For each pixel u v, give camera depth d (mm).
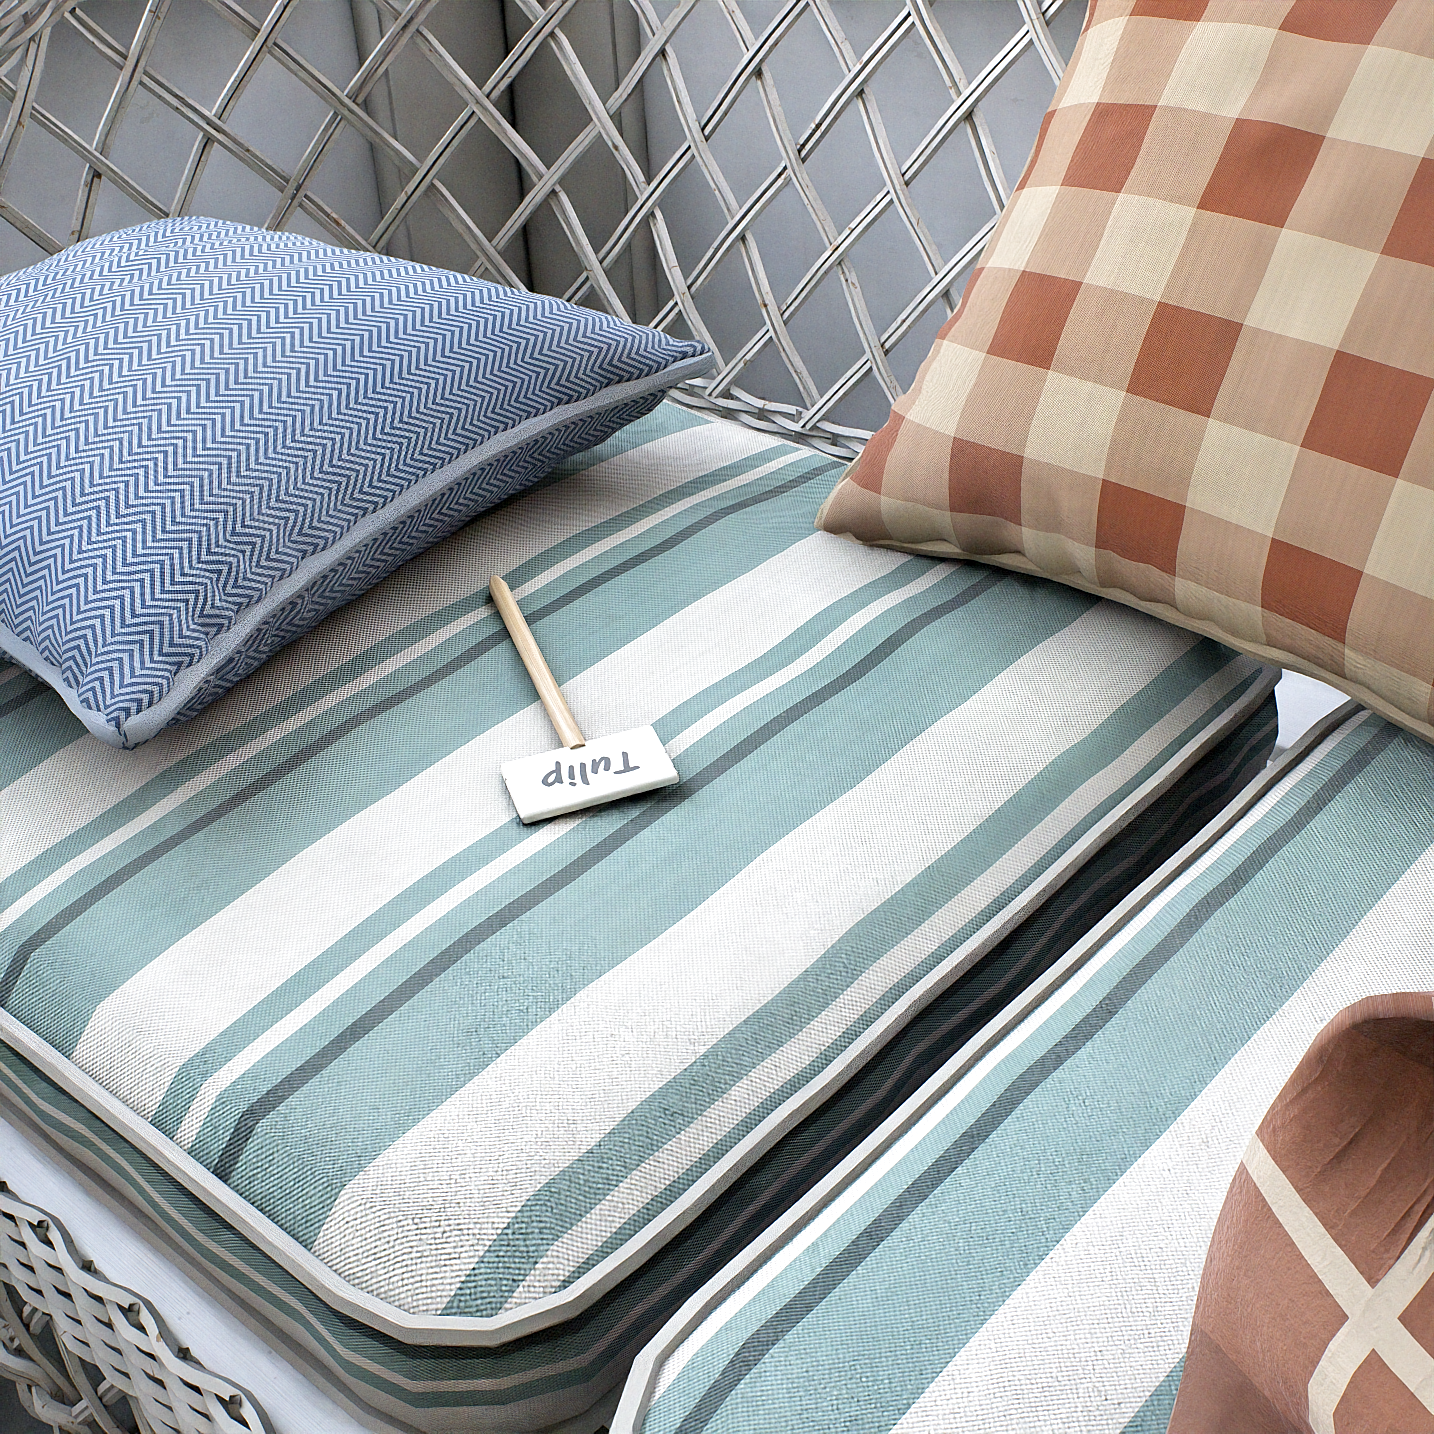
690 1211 499
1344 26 619
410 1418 494
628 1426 445
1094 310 651
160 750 646
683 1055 528
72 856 609
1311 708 779
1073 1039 528
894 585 716
